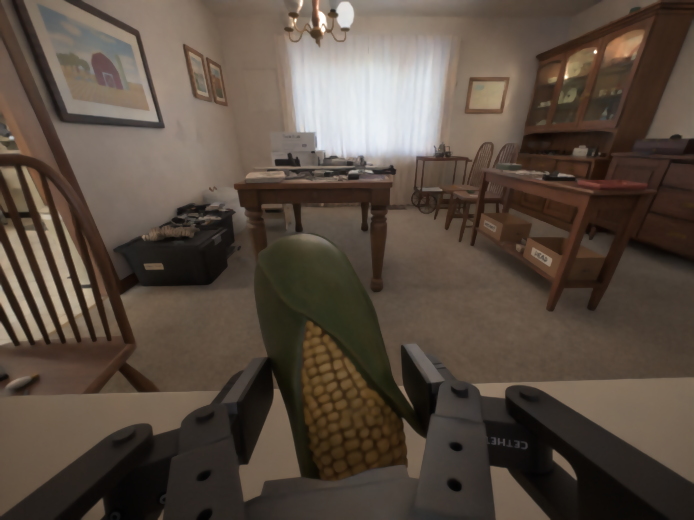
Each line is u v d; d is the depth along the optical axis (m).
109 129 1.811
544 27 3.490
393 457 0.097
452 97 3.673
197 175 2.870
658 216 2.131
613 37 2.589
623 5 2.817
